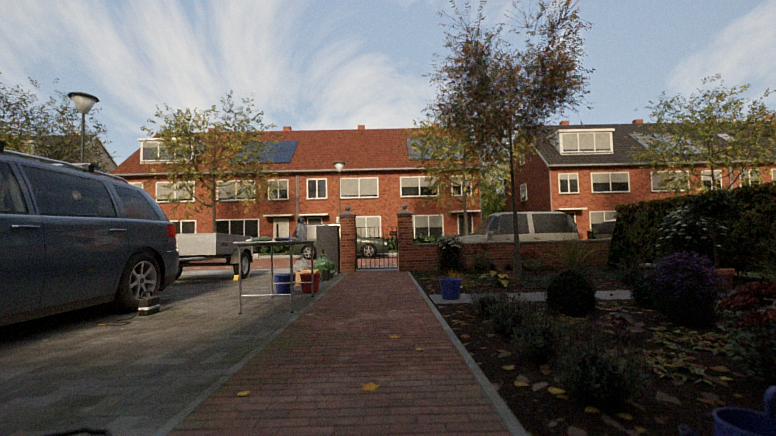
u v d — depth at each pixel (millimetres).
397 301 4064
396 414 1444
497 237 9873
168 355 2276
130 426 1400
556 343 1923
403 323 2996
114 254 3454
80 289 3085
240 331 2855
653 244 6880
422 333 2666
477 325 2882
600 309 3395
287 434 1313
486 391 1639
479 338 2510
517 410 1457
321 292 4911
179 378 1884
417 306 3738
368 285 5555
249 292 5082
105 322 3301
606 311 3300
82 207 3720
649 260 7086
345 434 1303
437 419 1396
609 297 3994
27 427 1406
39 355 2338
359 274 7371
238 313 3546
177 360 2177
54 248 2832
